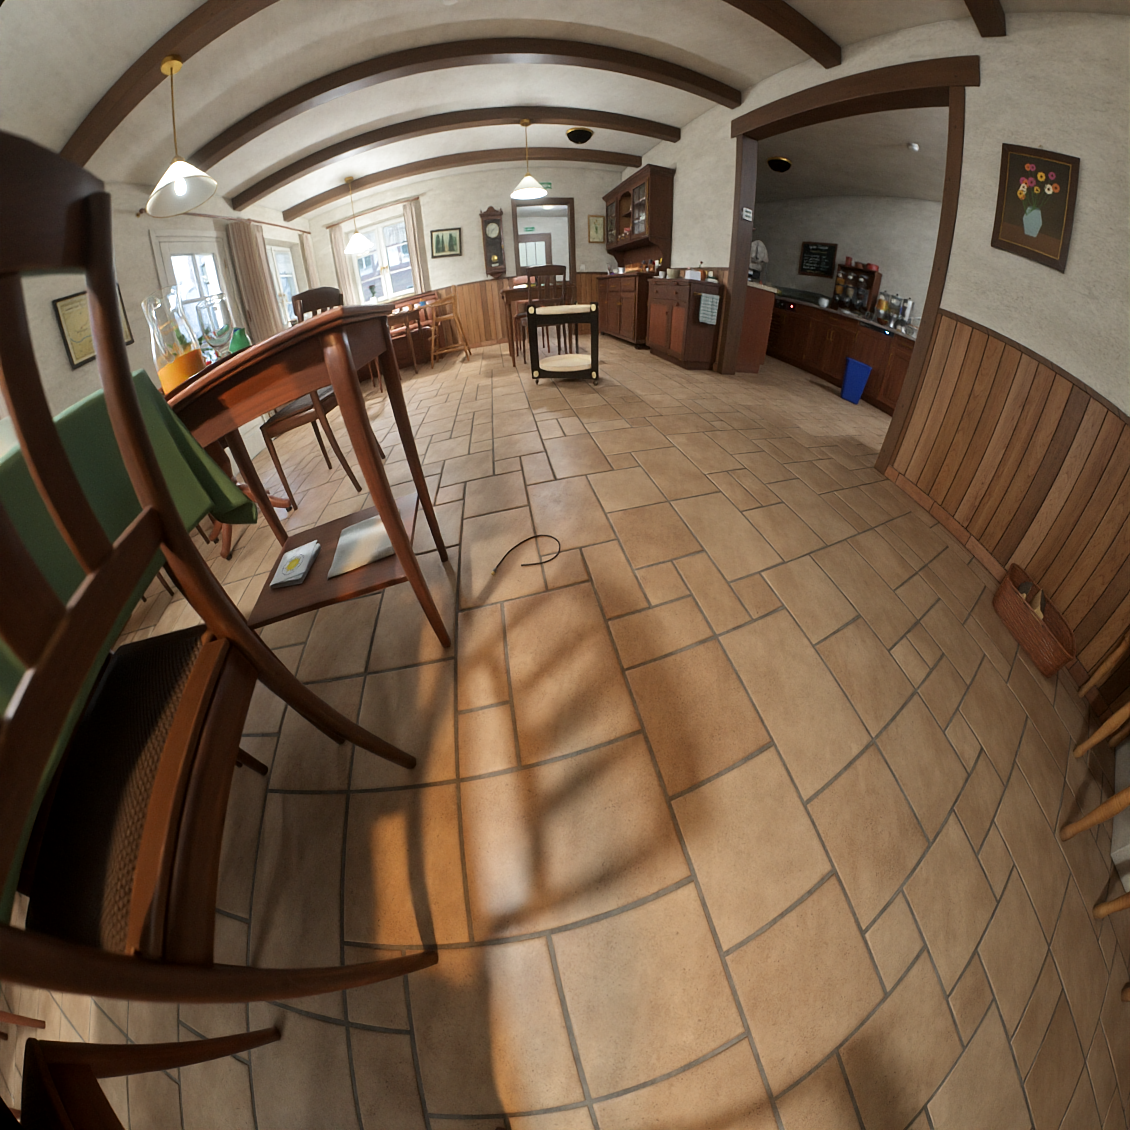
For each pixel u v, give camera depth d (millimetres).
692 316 2577
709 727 599
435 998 255
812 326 3271
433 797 508
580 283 4468
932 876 249
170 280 809
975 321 615
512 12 660
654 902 381
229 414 298
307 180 1693
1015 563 617
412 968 251
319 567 629
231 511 304
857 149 1279
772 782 496
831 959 238
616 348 3801
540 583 916
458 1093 142
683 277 3007
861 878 317
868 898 285
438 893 385
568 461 1450
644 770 550
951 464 958
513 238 3798
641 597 866
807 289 3477
